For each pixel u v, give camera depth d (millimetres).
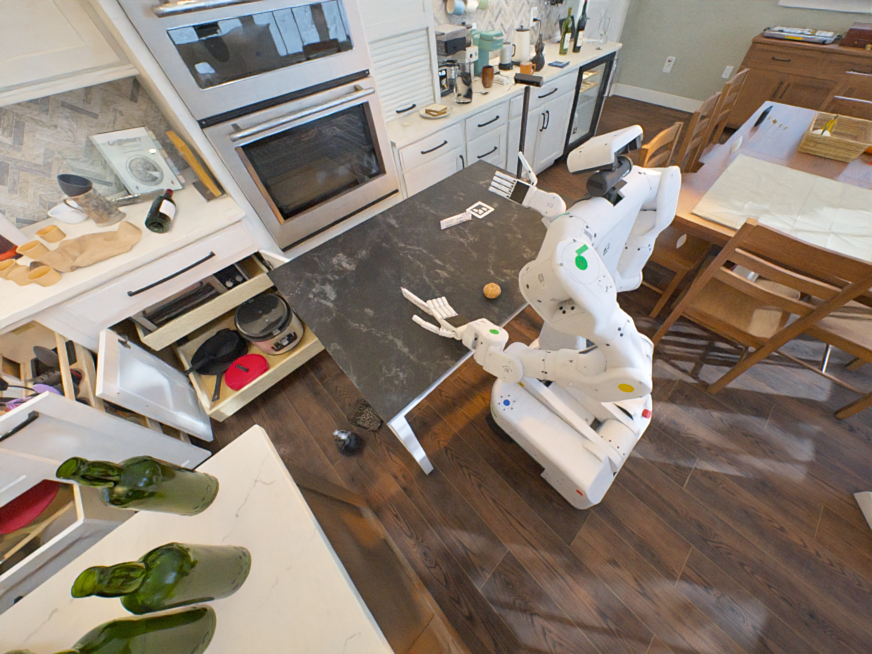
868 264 968
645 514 1364
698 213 1446
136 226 1294
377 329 1050
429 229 1379
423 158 1935
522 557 1290
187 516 646
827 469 1440
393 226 1403
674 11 3593
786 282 1152
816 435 1534
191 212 1365
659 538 1310
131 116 1399
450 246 1301
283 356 1711
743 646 1106
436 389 1770
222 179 1281
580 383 719
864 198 1468
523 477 1475
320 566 587
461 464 1521
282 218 1502
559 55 2653
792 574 1219
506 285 1151
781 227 1360
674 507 1375
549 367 763
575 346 898
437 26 2006
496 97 2086
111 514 1214
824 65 2786
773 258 1290
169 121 1430
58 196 1370
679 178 781
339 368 1880
